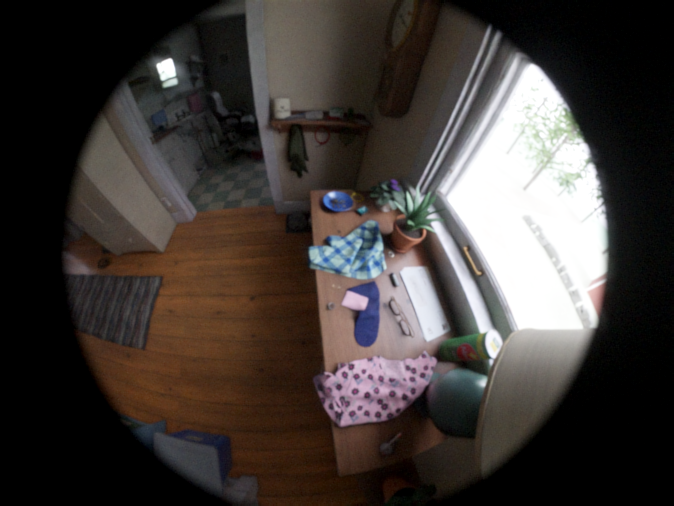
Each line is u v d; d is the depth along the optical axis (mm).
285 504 414
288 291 1269
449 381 248
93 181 504
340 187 1568
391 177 885
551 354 86
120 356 691
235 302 1161
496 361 139
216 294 1171
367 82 811
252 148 2478
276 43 556
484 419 100
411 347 407
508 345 145
